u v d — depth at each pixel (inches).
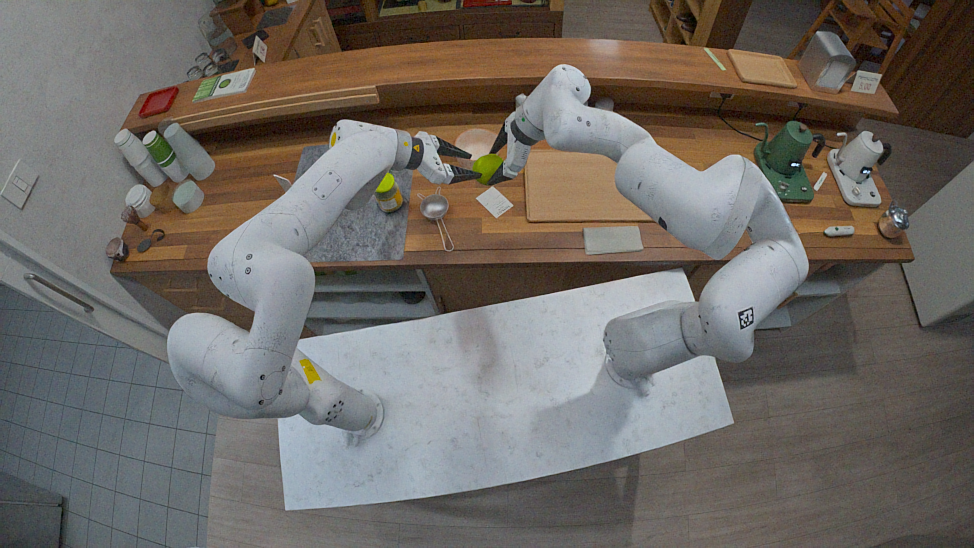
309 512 65.16
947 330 69.79
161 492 66.06
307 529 63.88
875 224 43.22
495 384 40.47
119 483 66.44
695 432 37.23
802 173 45.55
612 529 62.11
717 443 66.49
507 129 33.20
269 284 17.75
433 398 40.18
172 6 52.75
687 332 24.35
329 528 63.99
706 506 62.17
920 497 56.27
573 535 62.19
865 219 43.59
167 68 54.57
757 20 116.81
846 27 80.65
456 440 38.43
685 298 42.93
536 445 37.87
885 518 56.04
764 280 18.15
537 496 65.29
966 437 59.23
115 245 46.02
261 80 46.81
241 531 63.47
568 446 37.65
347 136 26.85
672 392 39.03
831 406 66.73
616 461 66.81
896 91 85.80
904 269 74.66
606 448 37.33
